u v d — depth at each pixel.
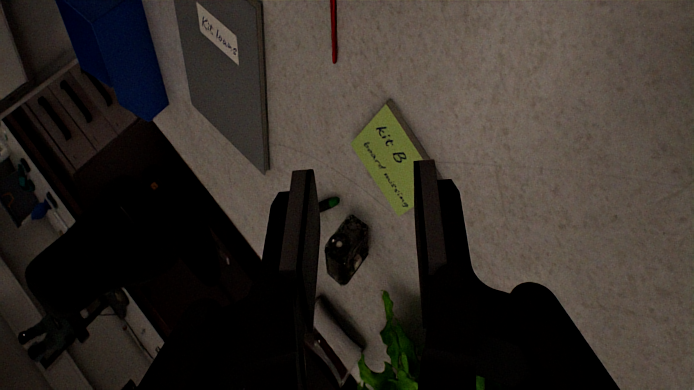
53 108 2.365
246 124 0.645
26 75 0.822
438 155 0.448
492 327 0.128
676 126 0.299
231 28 0.561
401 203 0.507
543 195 0.390
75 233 1.927
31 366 2.605
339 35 0.462
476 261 0.482
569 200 0.376
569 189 0.371
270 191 0.717
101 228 1.955
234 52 0.580
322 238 0.676
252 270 3.065
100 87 2.415
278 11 0.507
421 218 0.148
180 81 0.748
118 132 2.397
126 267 1.898
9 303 2.613
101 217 1.987
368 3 0.419
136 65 0.740
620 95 0.313
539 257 0.424
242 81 0.600
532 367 0.119
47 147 2.376
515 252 0.440
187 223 2.100
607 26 0.299
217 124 0.704
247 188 0.766
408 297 0.598
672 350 0.377
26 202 2.680
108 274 1.862
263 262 0.152
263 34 0.542
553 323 0.120
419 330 0.617
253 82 0.584
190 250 2.259
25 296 2.645
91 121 2.386
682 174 0.310
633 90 0.306
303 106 0.558
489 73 0.371
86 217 1.989
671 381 0.391
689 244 0.328
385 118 0.462
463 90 0.395
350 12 0.439
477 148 0.413
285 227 0.153
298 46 0.512
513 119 0.376
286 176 0.662
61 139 2.320
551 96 0.345
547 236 0.407
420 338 0.624
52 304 1.753
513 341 0.125
